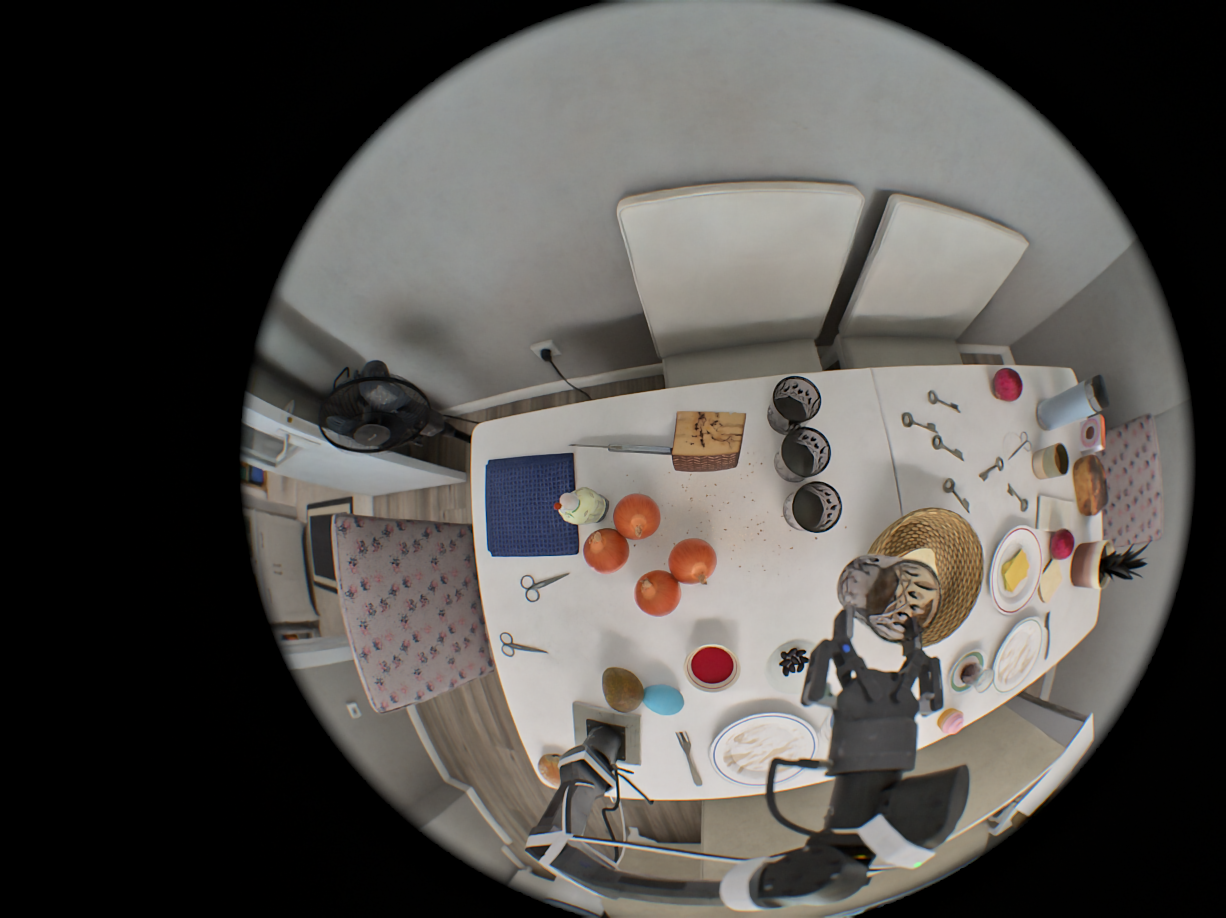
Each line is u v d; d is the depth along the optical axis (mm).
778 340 996
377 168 193
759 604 590
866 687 230
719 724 545
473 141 301
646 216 538
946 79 194
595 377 1407
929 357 996
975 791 382
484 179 410
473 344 972
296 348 442
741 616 587
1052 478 626
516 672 558
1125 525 612
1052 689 1042
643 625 583
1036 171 328
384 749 636
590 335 1110
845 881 69
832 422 650
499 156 371
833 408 655
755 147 490
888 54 187
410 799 499
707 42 221
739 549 608
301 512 1332
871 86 292
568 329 1045
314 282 311
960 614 513
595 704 550
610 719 532
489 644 839
